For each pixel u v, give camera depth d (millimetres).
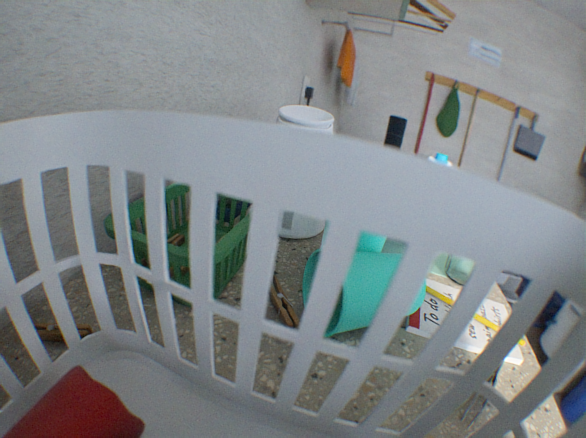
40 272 103
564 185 1387
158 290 130
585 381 656
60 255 193
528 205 70
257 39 436
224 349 187
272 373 175
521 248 74
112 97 207
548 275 70
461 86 1453
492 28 1193
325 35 877
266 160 94
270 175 95
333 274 98
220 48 345
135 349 156
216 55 344
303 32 650
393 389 106
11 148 78
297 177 92
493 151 1550
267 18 438
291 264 313
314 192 92
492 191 73
